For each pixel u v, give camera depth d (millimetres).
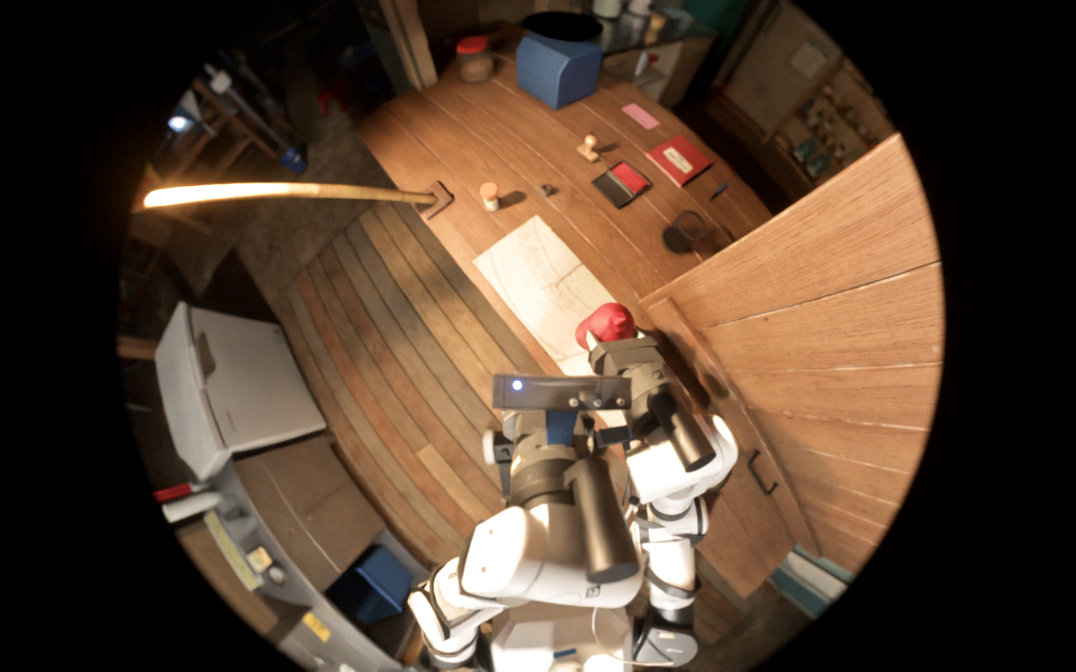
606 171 717
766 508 544
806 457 341
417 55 650
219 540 534
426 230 1698
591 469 186
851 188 117
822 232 167
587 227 684
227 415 770
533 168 716
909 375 115
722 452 214
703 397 610
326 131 1920
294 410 1240
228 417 769
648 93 1677
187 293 1651
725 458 212
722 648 1060
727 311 376
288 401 1236
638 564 111
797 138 1662
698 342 482
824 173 1624
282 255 1688
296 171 1779
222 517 588
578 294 652
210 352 833
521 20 983
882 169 81
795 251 210
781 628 1022
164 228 1646
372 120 770
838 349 207
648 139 745
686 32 1021
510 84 790
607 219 693
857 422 204
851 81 771
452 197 700
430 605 206
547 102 750
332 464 1251
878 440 170
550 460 218
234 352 1006
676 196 706
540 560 128
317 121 1962
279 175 1845
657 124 757
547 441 235
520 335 638
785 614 1070
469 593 140
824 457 290
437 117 761
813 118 1251
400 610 871
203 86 725
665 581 309
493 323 1595
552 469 207
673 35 996
